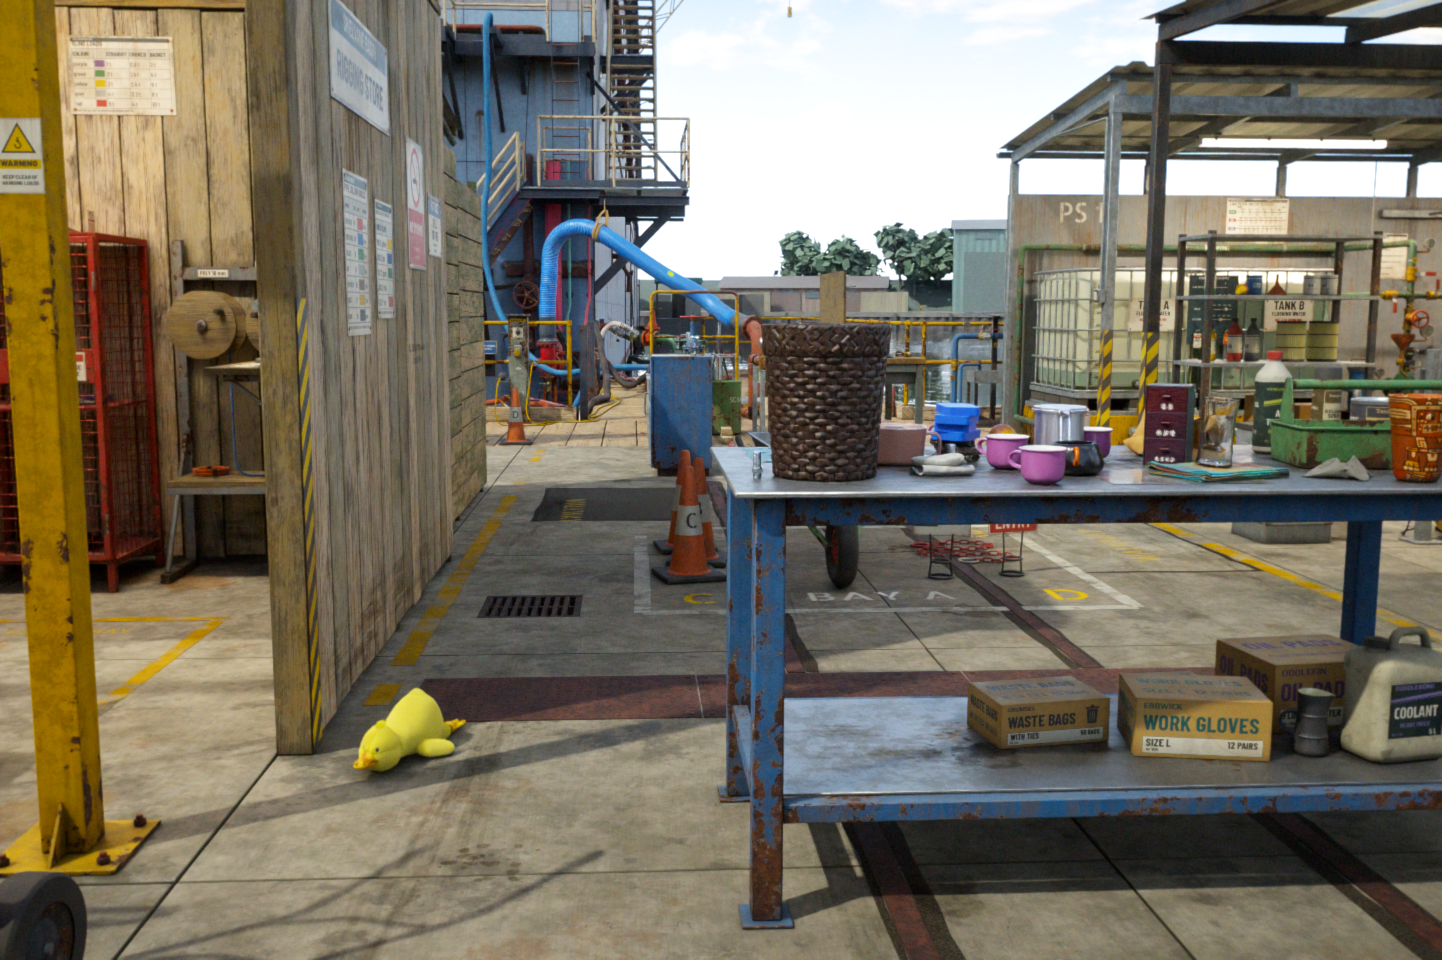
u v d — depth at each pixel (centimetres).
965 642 472.8
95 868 277.4
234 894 268.1
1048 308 1106.4
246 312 598.0
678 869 280.7
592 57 2092.0
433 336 567.6
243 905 263.2
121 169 587.2
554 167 2145.6
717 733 370.7
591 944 247.4
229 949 245.1
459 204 731.1
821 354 249.4
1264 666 296.7
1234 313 1025.8
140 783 330.4
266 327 336.2
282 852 288.9
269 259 334.0
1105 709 288.0
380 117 448.0
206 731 371.2
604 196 2031.9
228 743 361.0
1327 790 261.9
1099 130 1089.3
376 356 441.0
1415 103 900.6
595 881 274.6
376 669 435.6
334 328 379.0
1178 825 305.2
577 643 470.1
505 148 2009.8
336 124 383.2
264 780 332.9
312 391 352.6
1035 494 243.5
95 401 572.9
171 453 604.1
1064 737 286.7
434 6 577.7
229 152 588.5
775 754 251.1
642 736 367.9
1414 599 545.0
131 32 579.3
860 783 263.2
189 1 579.2
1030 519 249.2
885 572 598.5
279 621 346.2
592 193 2032.6
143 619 504.0
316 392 357.0
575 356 2210.2
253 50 327.2
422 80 542.4
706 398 931.7
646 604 531.8
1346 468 260.4
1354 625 324.9
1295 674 293.7
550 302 1994.7
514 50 2058.2
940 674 430.1
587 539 682.2
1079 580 581.8
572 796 322.5
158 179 588.1
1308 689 283.4
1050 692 291.9
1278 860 285.9
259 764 344.4
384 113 455.3
